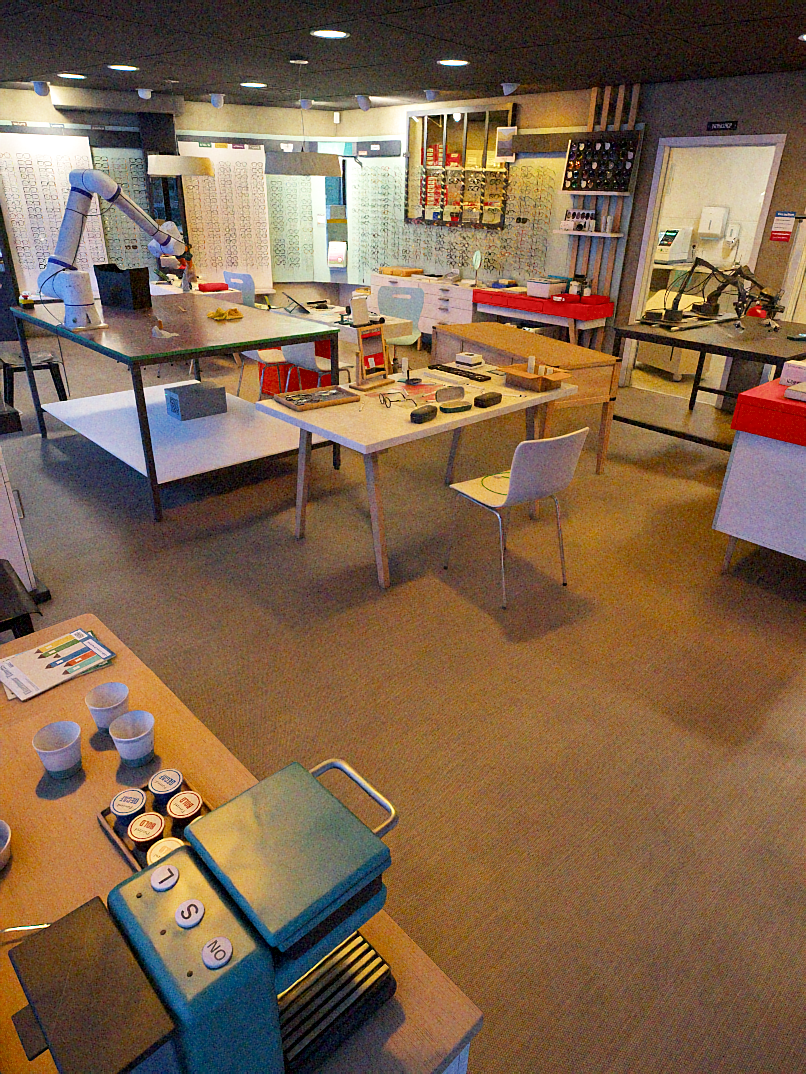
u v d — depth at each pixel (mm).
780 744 2347
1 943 786
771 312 4991
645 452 4988
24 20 4055
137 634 2828
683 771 2226
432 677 2625
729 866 1913
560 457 2874
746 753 2305
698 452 5016
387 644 2808
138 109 7191
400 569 3365
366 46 4533
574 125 6266
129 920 572
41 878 861
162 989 527
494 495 3073
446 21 3806
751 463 3080
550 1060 1475
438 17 3723
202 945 553
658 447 5094
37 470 4397
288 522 3805
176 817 907
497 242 7190
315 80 6034
